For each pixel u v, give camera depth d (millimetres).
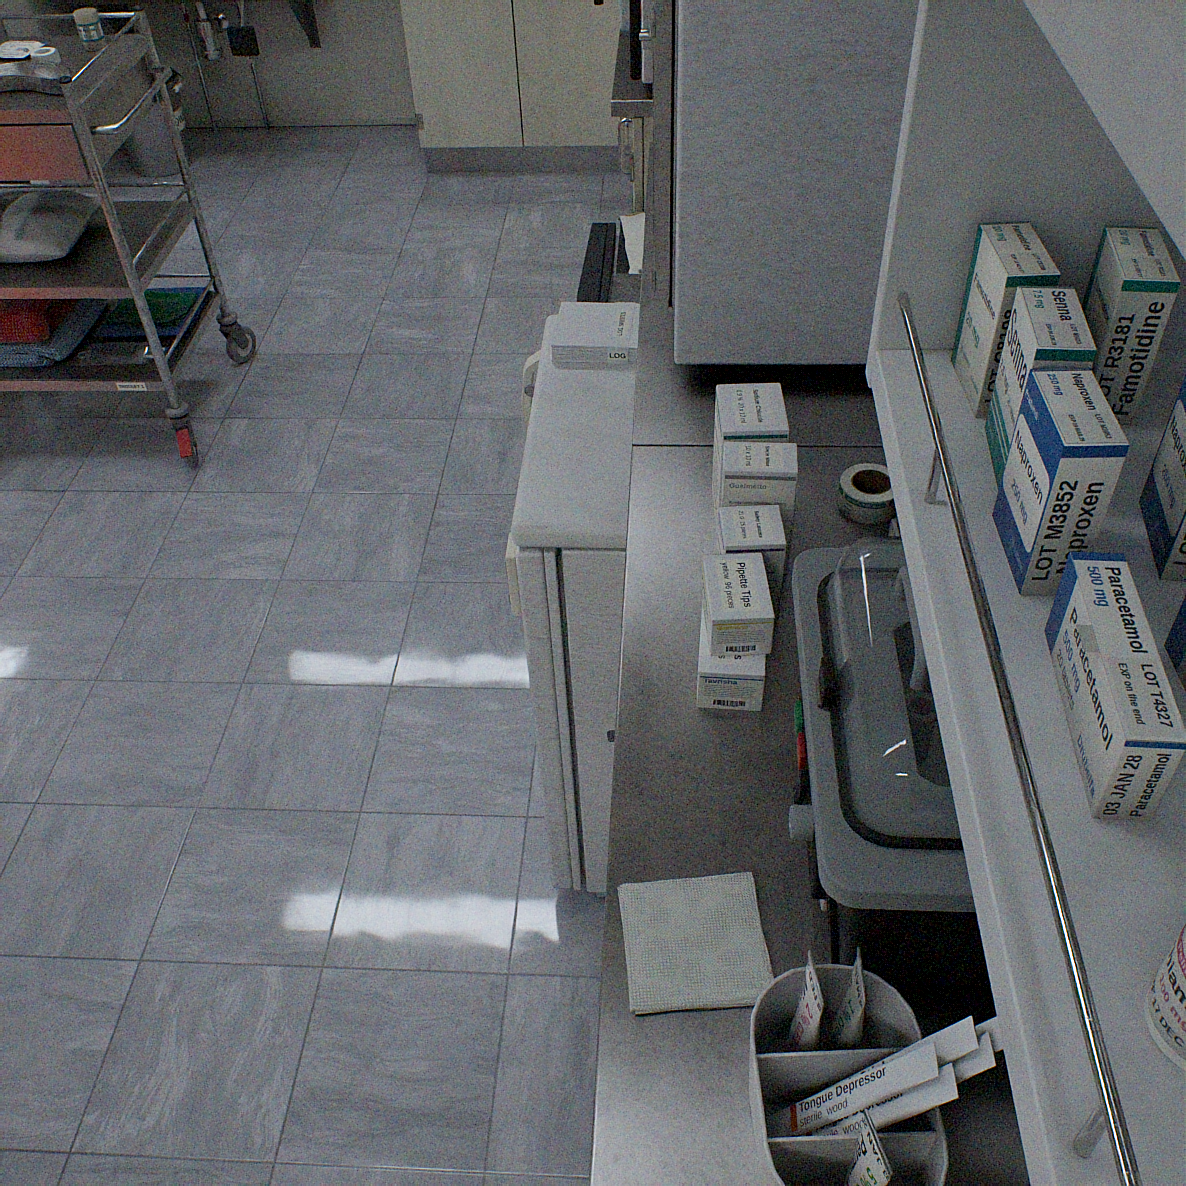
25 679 2381
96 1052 1803
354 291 3476
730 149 1180
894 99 1136
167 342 2877
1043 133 604
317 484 2810
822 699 782
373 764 2188
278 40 4184
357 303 3425
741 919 852
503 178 3998
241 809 2125
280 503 2763
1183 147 273
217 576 2585
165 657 2411
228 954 1915
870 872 696
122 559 2639
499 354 3196
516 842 2051
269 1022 1828
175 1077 1770
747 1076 777
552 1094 1729
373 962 1895
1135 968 407
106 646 2441
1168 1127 369
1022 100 593
